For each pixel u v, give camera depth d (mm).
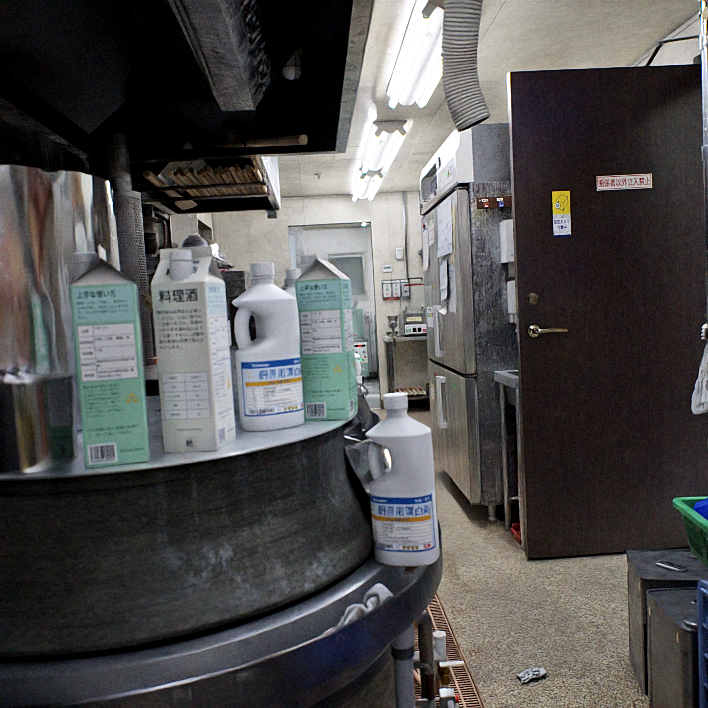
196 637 956
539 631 2382
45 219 1177
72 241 1215
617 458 2995
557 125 2870
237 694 851
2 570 951
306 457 1141
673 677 1715
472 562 3036
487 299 3404
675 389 2985
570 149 2881
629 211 2915
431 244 4147
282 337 1162
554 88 2858
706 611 1577
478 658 2227
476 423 3473
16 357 1156
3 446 928
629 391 2975
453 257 3540
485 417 3449
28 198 1158
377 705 1138
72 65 2716
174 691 820
